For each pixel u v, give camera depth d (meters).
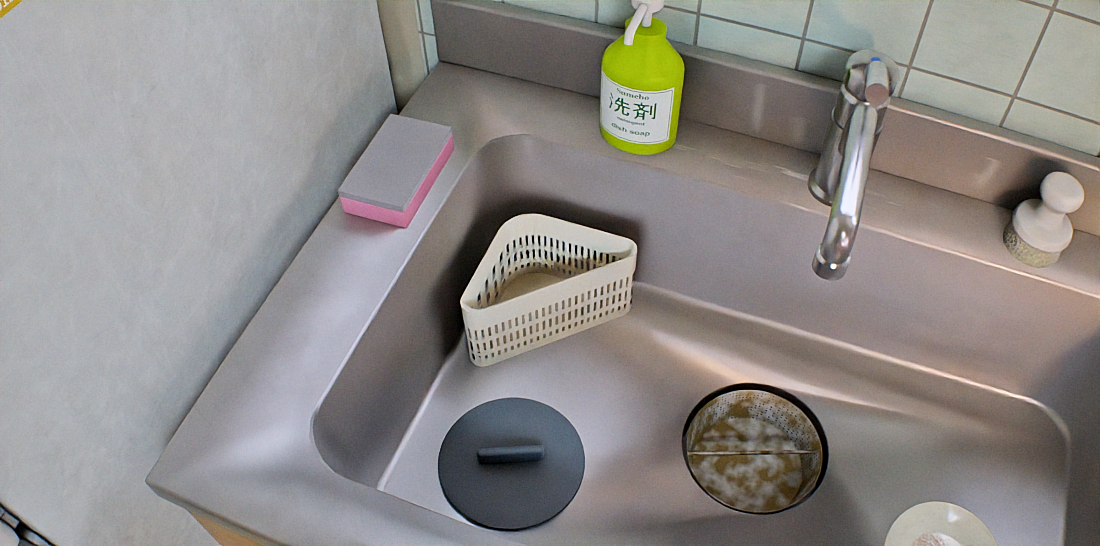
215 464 0.645
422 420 0.869
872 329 0.883
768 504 0.860
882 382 0.887
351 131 0.906
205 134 0.676
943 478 0.817
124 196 0.605
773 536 0.788
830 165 0.773
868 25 0.729
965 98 0.745
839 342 0.915
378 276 0.756
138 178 0.614
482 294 0.893
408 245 0.777
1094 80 0.673
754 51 0.799
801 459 0.888
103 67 0.546
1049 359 0.815
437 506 0.812
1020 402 0.867
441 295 0.860
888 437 0.848
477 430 0.855
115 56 0.553
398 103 1.052
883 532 0.785
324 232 0.788
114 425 0.662
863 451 0.839
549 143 0.862
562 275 0.970
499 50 0.892
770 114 0.826
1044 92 0.704
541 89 0.905
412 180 0.785
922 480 0.817
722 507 0.807
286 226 0.838
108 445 0.660
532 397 0.885
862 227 0.790
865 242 0.801
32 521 0.590
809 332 0.922
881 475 0.822
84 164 0.556
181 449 0.652
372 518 0.619
